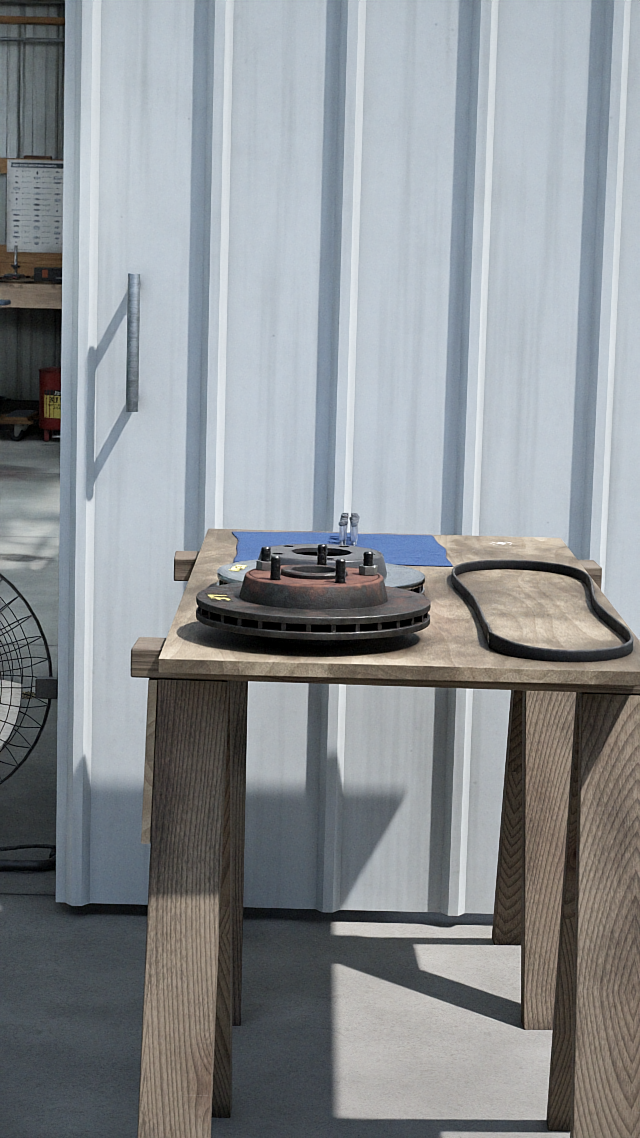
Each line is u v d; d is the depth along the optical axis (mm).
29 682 6341
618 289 4055
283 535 3913
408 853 4203
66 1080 3409
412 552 3751
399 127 4015
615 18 3969
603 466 4081
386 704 4163
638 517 4114
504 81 4003
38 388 13925
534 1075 3482
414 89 4005
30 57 13641
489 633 2909
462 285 4054
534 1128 3275
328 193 4031
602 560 4115
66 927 4149
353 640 2916
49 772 5312
